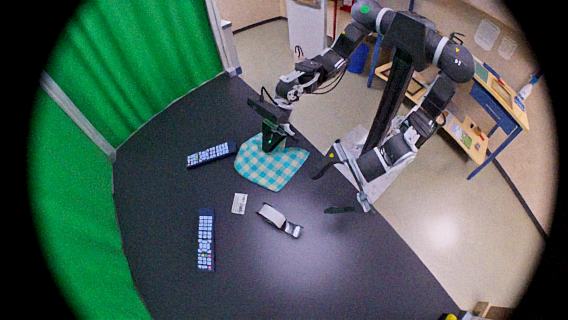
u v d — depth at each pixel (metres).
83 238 0.279
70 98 0.352
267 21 3.190
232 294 0.411
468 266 0.935
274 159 0.604
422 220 1.226
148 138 0.703
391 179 0.918
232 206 0.539
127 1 0.308
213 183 0.578
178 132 0.700
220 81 0.847
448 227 1.157
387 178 0.923
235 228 0.506
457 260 0.995
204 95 0.803
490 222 1.073
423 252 1.099
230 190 0.564
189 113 0.750
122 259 0.413
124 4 0.308
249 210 0.532
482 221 1.103
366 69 2.170
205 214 0.507
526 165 0.908
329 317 0.370
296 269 0.445
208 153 0.610
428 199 1.304
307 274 0.437
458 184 1.331
